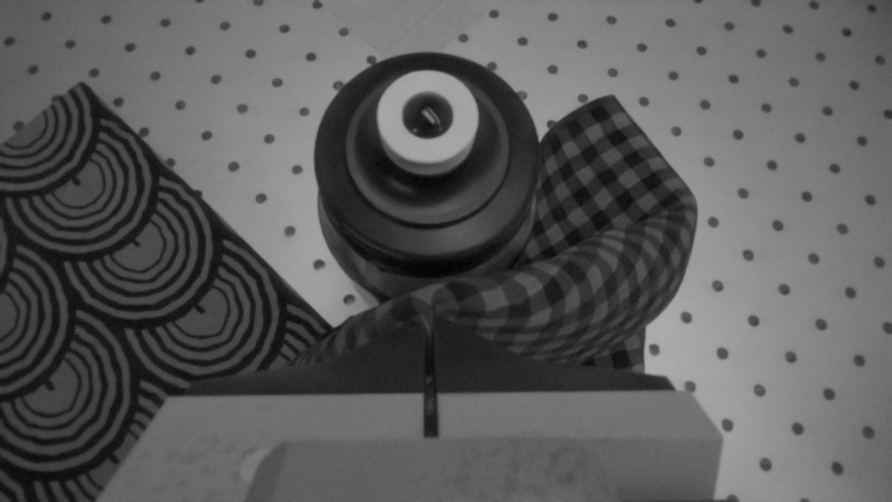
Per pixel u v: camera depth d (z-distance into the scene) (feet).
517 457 0.192
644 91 1.191
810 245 1.113
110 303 1.058
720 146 1.162
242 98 1.176
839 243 1.115
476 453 0.194
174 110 1.167
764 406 1.037
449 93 0.492
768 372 1.052
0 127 1.153
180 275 1.072
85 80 1.182
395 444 0.198
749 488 1.002
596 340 0.814
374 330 0.520
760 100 1.189
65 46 1.203
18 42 1.202
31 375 1.024
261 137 1.155
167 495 0.232
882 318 1.079
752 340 1.066
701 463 0.267
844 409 1.037
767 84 1.199
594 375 0.327
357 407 0.285
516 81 1.193
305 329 1.050
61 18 1.217
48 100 1.169
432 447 0.197
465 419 0.276
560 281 0.629
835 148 1.165
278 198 1.123
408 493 0.177
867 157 1.160
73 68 1.188
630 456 0.265
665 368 1.051
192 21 1.219
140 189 1.113
